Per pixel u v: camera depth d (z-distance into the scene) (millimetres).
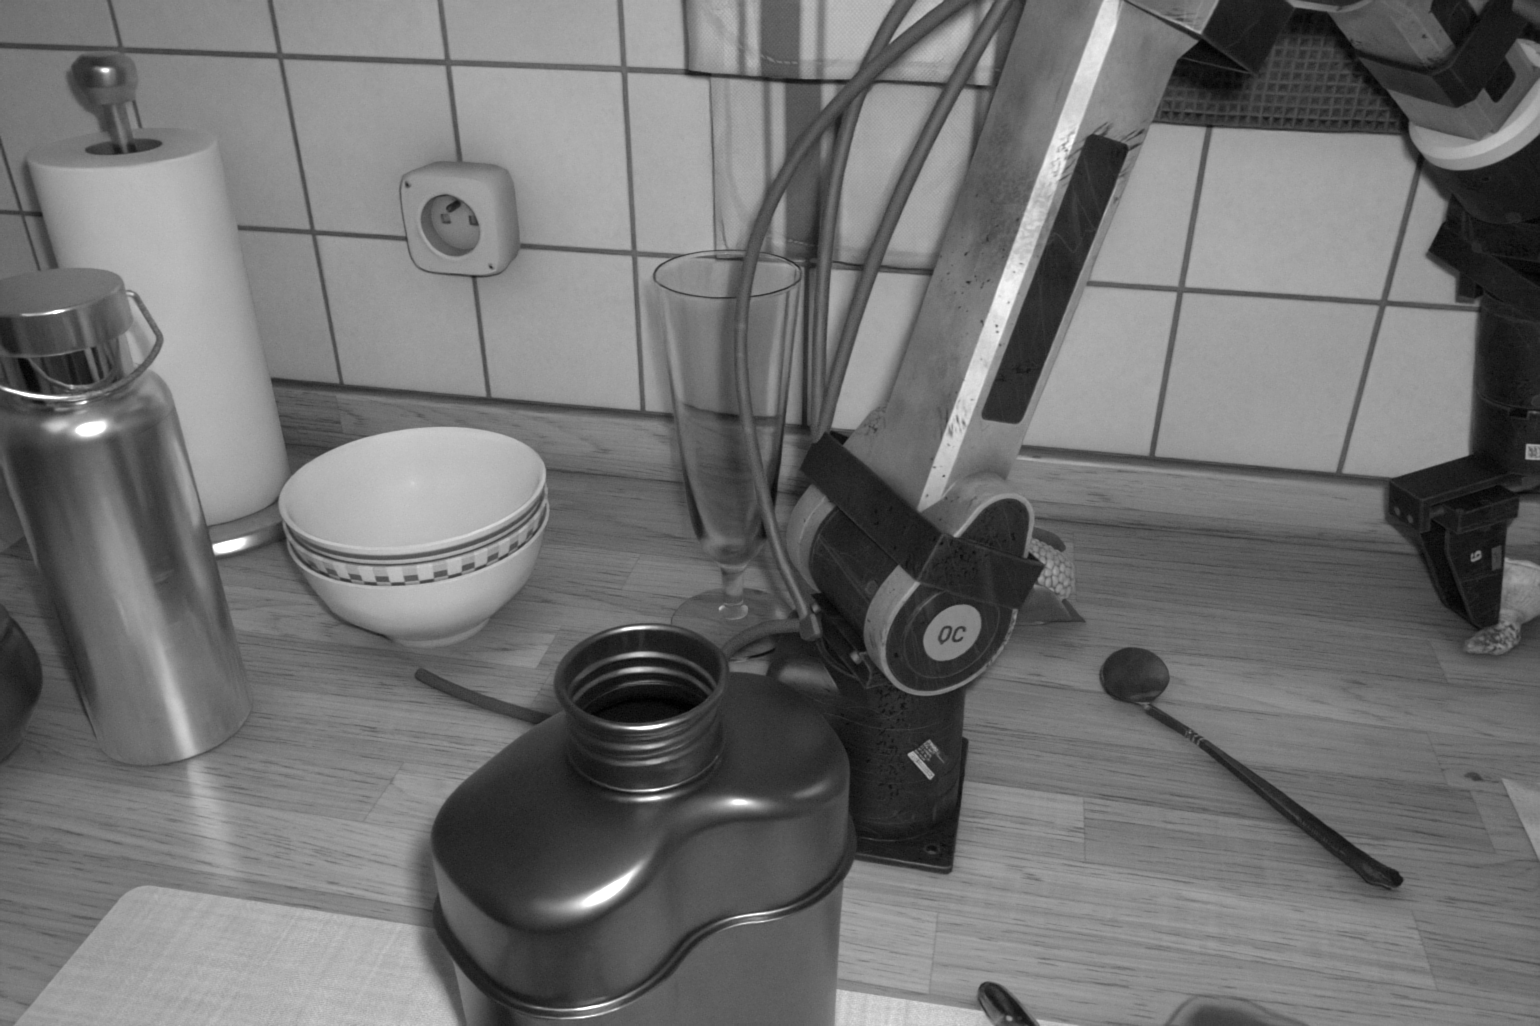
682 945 369
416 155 776
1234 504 770
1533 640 686
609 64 724
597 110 739
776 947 390
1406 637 689
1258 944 502
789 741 385
